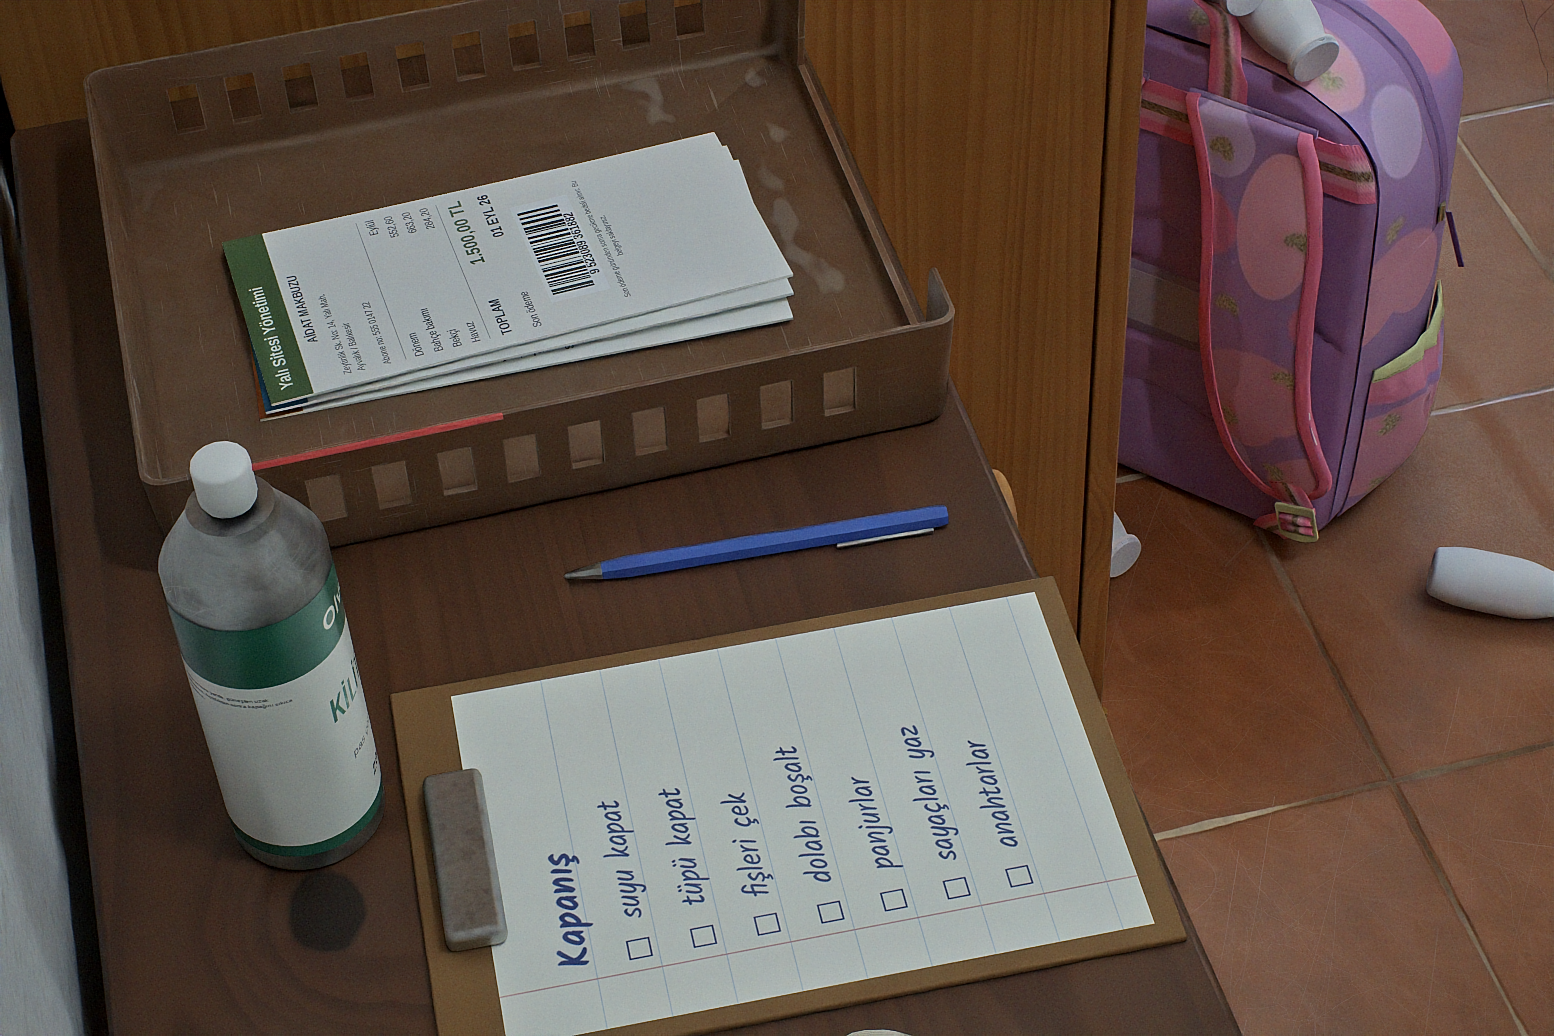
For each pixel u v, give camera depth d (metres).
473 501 1.043
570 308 1.113
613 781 0.960
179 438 1.084
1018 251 1.468
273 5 1.251
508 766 0.966
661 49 1.223
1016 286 1.485
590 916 0.922
